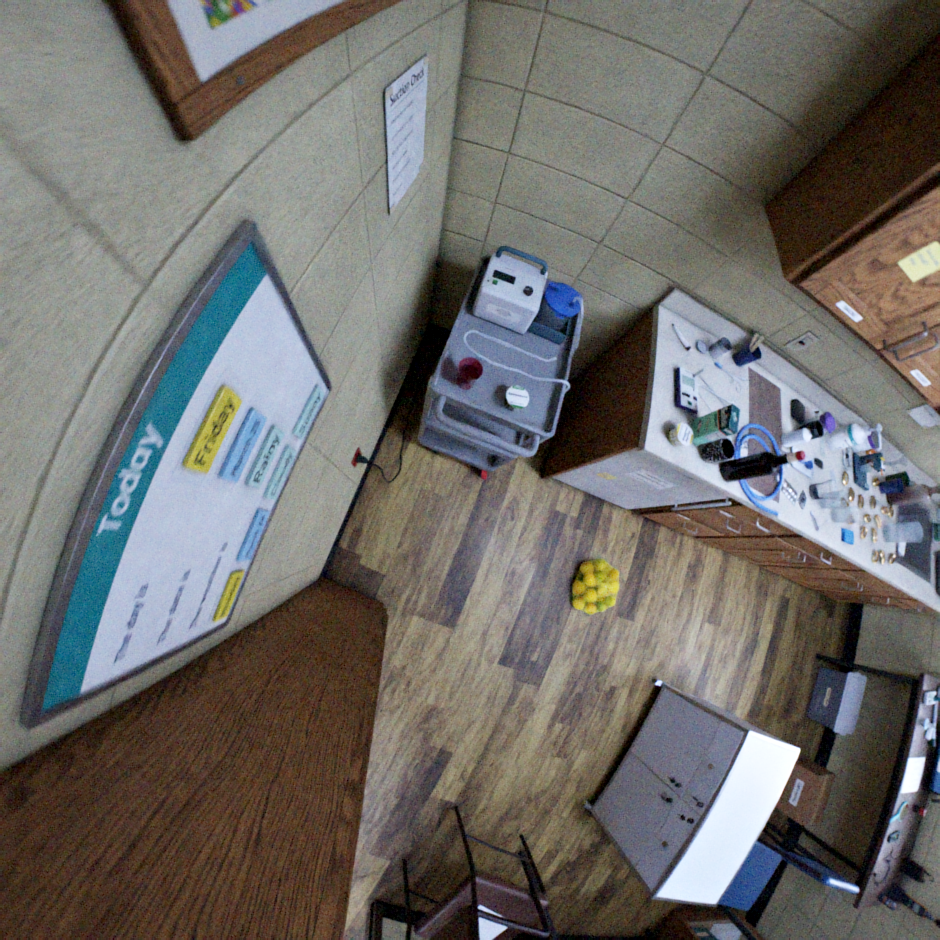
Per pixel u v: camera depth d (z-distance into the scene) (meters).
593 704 1.472
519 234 1.114
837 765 0.975
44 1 0.066
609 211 0.854
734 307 0.876
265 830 0.260
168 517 0.358
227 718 0.433
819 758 1.112
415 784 1.395
